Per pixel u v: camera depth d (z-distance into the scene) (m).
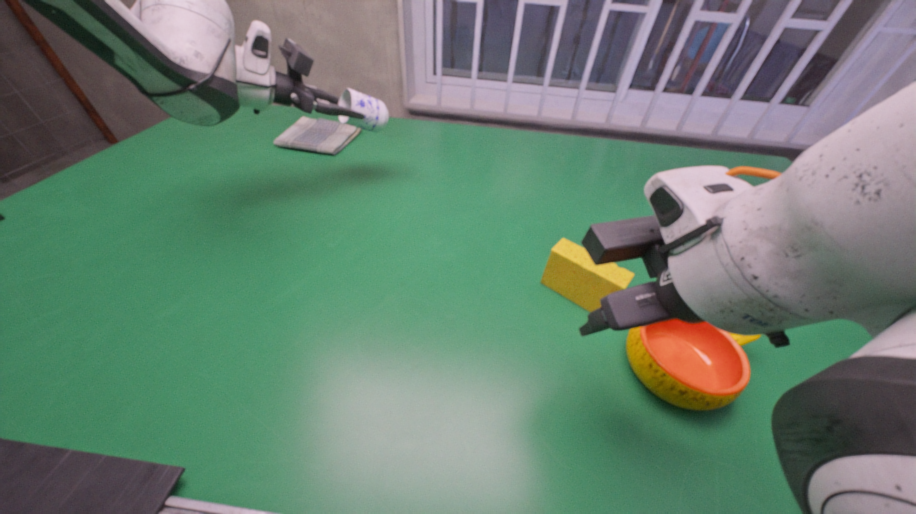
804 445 0.115
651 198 0.251
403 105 1.140
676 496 0.353
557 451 0.379
